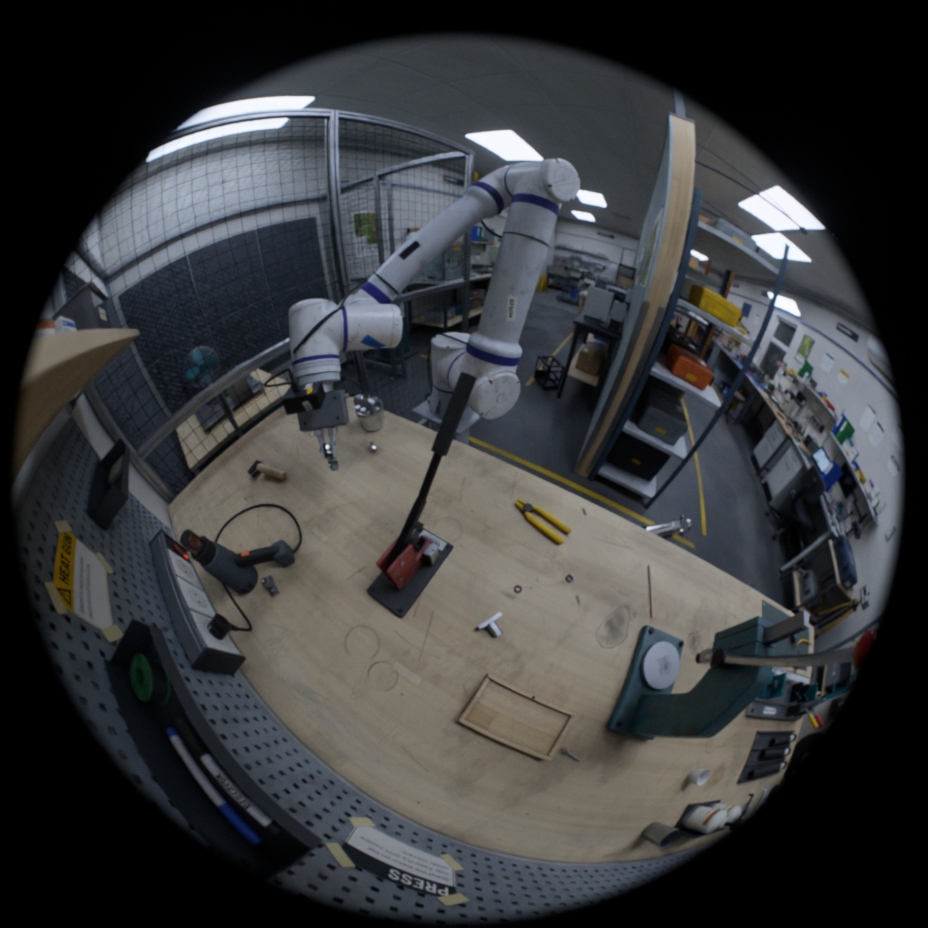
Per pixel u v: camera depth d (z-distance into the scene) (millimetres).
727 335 3849
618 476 1704
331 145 357
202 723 82
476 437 2104
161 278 703
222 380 646
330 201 575
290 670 348
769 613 335
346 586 471
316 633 404
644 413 1330
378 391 2562
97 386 219
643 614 423
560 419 2304
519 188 346
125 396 483
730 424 2616
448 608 454
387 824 136
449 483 646
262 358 751
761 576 1159
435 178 2147
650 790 157
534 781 233
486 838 149
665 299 806
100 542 135
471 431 2151
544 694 345
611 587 470
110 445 300
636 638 393
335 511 585
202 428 1084
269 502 593
